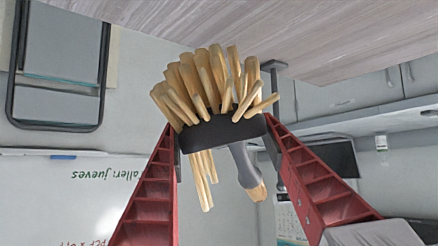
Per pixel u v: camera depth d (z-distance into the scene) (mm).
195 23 571
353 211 102
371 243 82
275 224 2062
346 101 1150
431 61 932
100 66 1495
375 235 84
